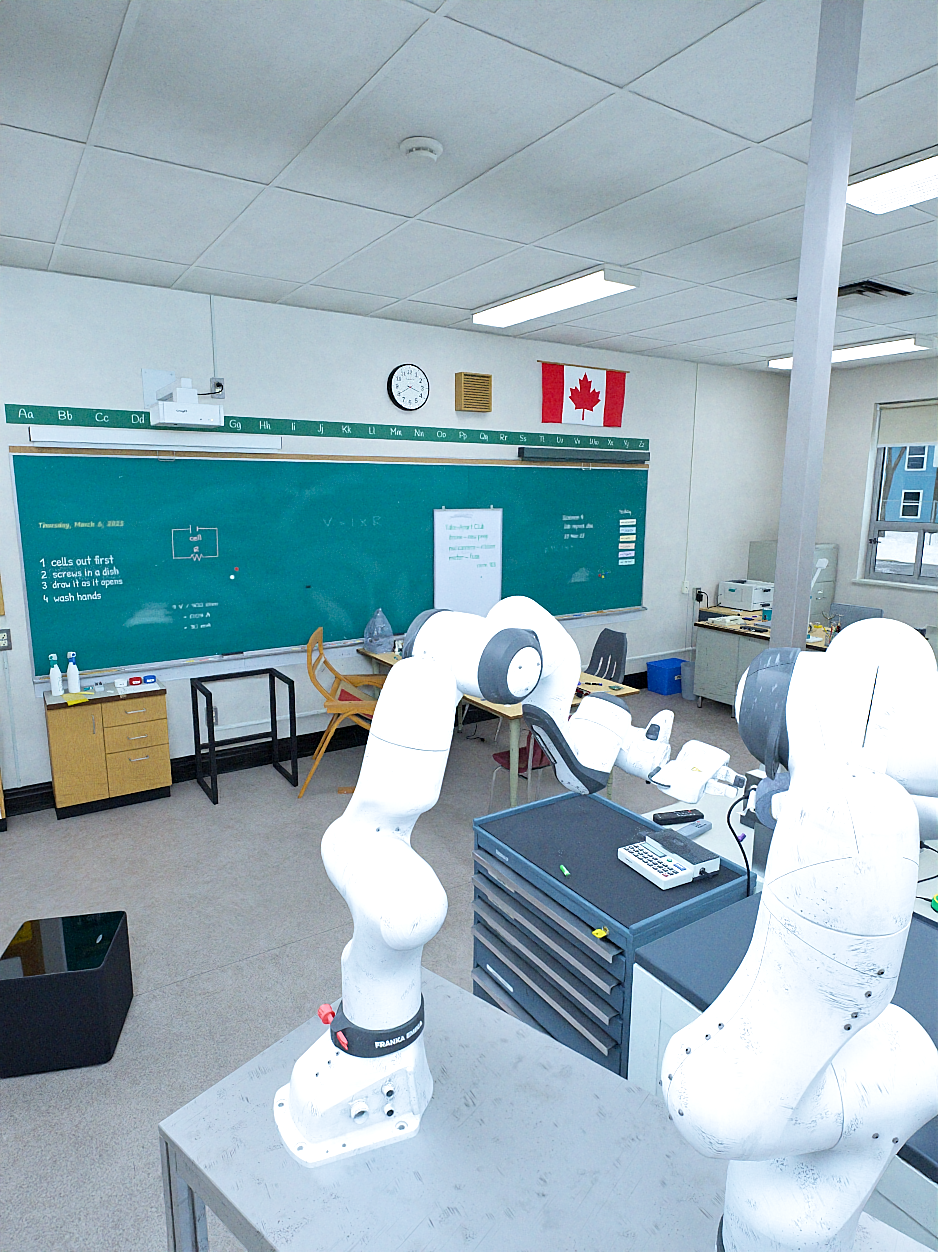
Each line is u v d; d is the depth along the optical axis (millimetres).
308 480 4807
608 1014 1617
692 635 7135
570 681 1144
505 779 4721
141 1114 2196
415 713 938
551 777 4757
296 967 2869
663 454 6559
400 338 5017
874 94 2087
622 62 1945
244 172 2641
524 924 1844
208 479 4465
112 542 4231
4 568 3973
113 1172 2010
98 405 4096
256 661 4802
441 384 5242
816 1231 633
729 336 5459
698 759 1324
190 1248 1020
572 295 4001
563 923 1709
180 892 3393
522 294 4229
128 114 2232
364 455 4987
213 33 1828
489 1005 1233
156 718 4245
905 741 586
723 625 6002
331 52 1908
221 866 3626
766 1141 601
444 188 2773
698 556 7025
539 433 5777
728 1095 603
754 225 3147
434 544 5379
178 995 2708
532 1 1703
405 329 5027
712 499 7009
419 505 5283
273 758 4882
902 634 690
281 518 4748
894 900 554
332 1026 1003
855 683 612
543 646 1079
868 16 1750
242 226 3188
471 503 5521
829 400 7093
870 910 554
